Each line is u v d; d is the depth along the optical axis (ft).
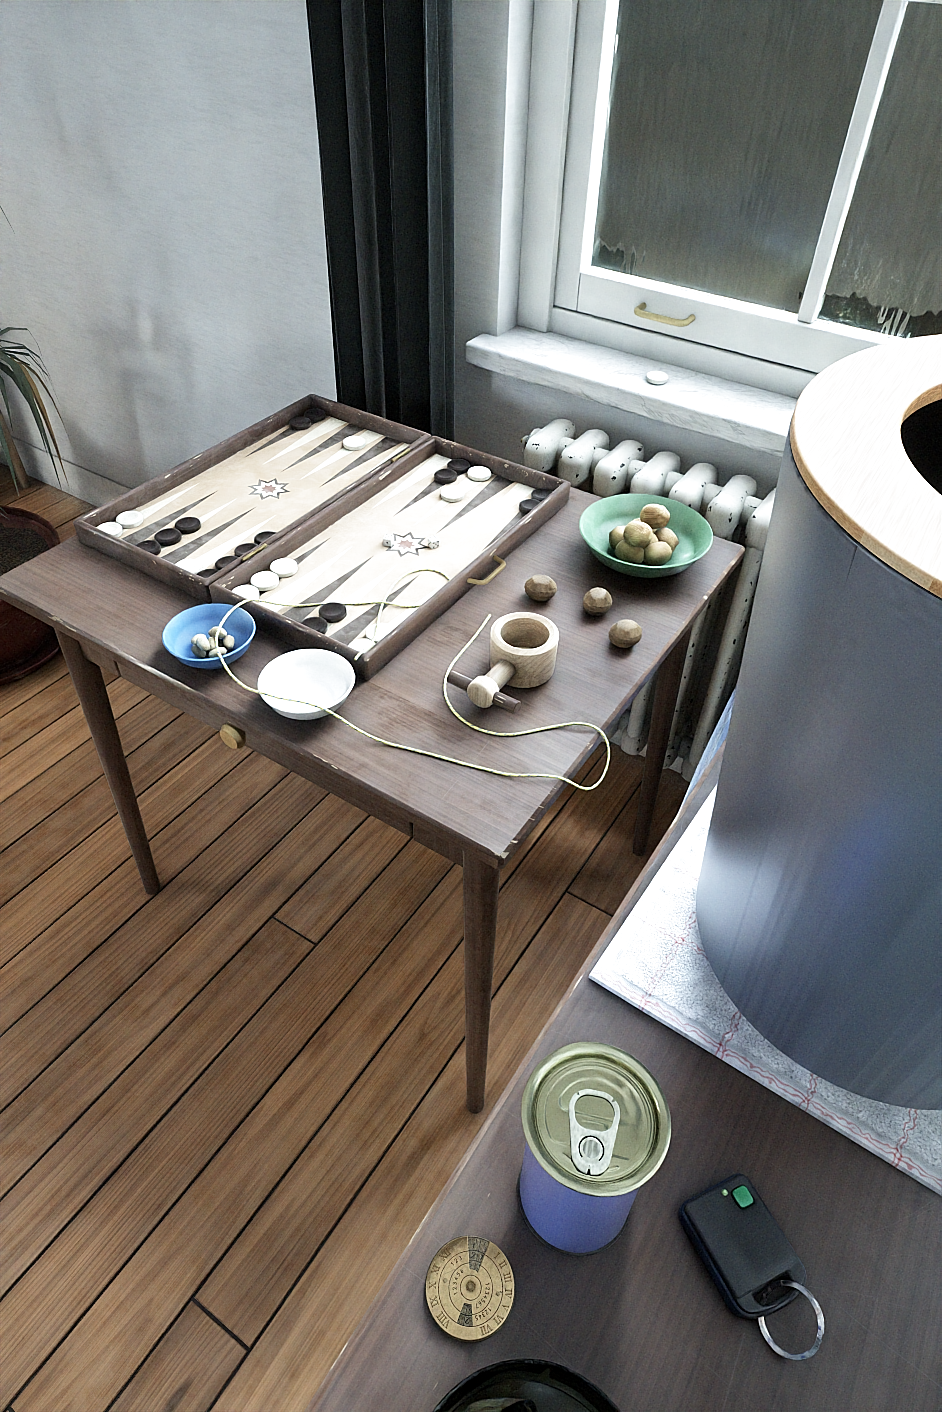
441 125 3.822
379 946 4.873
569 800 5.660
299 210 4.961
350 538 3.825
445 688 3.187
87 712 4.069
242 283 5.503
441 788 2.859
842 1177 1.435
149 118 5.168
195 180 5.243
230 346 5.880
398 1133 4.182
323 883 5.157
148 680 3.636
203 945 4.847
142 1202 3.938
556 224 4.432
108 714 4.127
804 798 1.199
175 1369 3.519
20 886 5.089
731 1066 1.559
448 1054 4.449
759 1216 1.355
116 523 3.806
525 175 4.356
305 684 3.165
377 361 4.757
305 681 3.176
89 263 6.171
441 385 4.608
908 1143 1.462
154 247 5.740
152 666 3.240
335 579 3.609
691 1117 1.494
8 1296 3.679
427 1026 4.551
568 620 3.503
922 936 1.166
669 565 3.530
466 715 3.103
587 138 4.169
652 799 4.982
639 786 5.765
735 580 4.790
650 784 4.889
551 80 4.046
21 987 4.646
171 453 6.920
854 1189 1.422
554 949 4.889
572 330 4.739
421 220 4.170
